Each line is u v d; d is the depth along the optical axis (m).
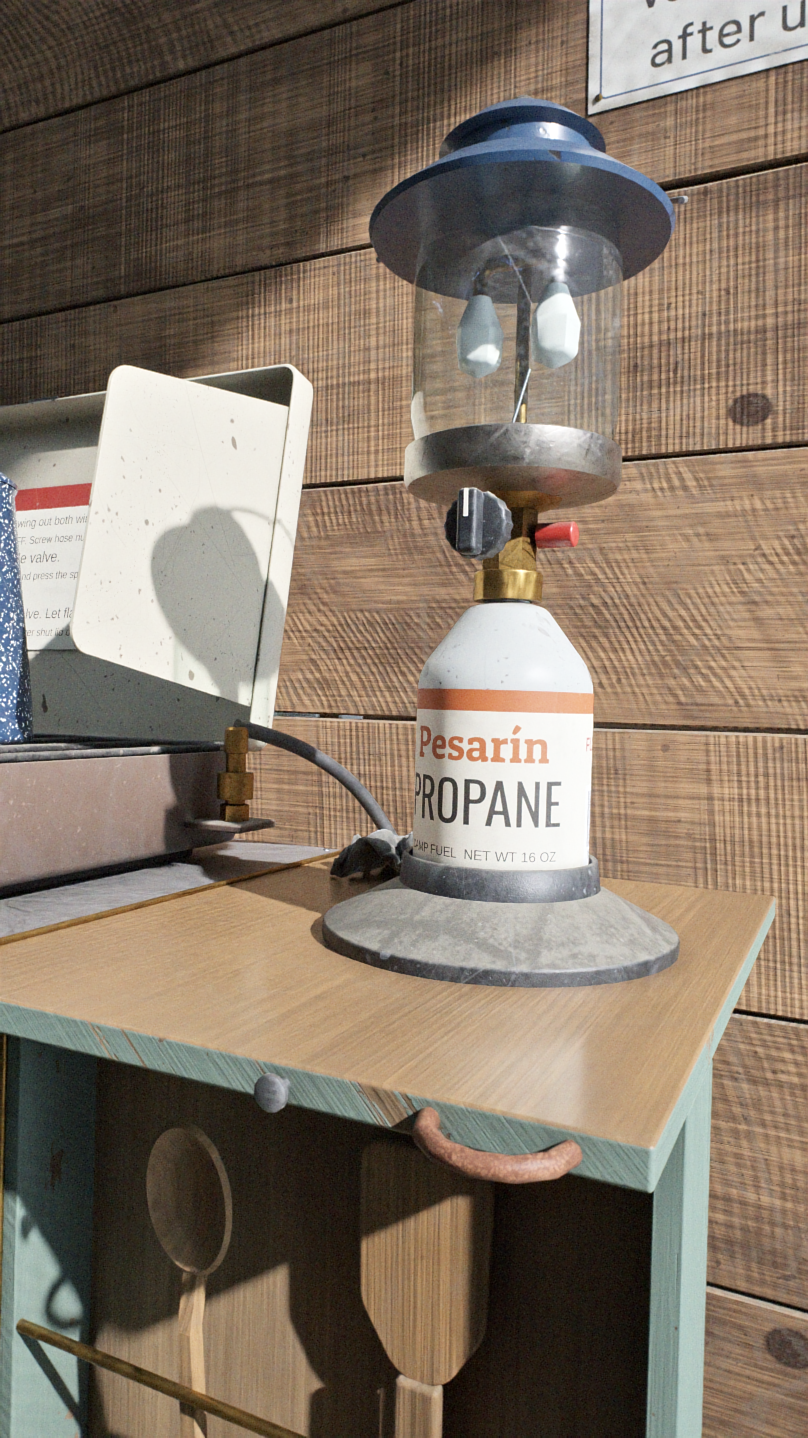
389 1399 0.456
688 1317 0.359
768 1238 0.752
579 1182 0.417
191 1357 0.446
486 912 0.477
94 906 0.581
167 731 0.860
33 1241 0.498
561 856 0.498
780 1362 0.747
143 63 1.032
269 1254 0.486
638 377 0.799
